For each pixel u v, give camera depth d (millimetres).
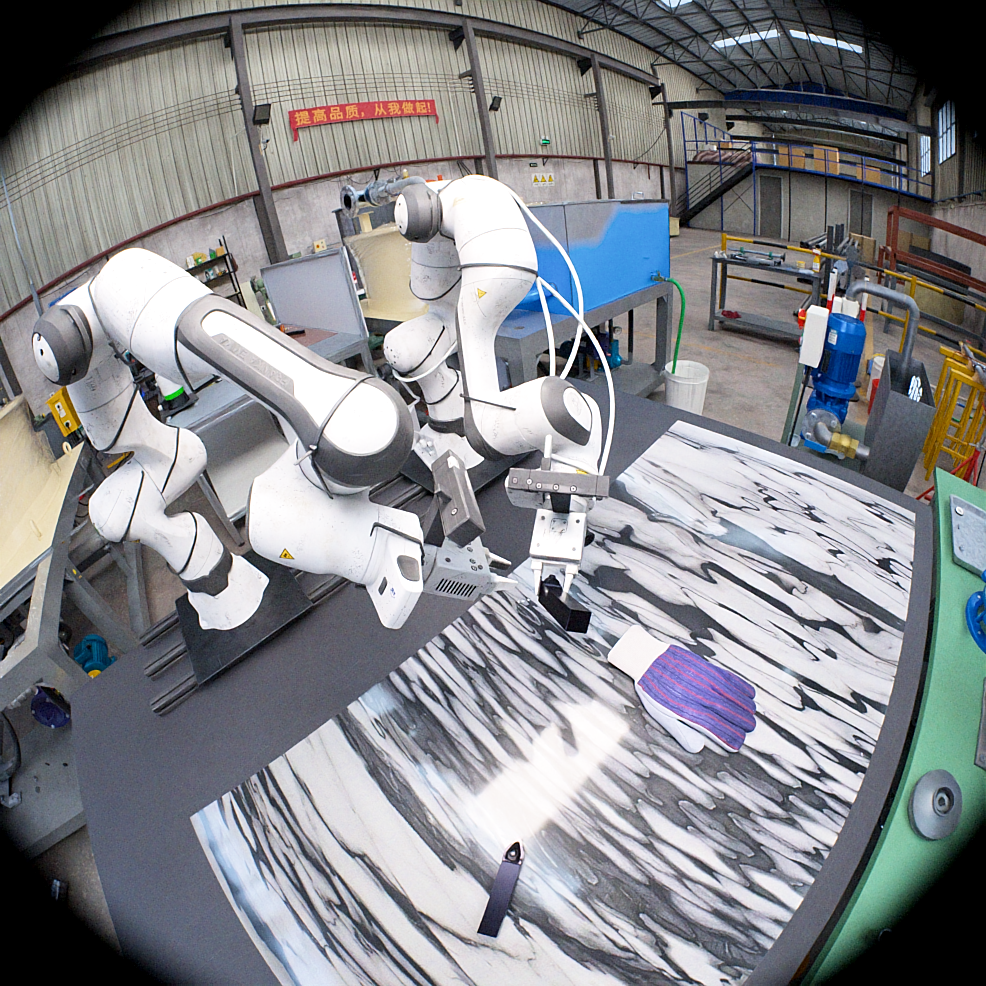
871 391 2351
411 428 371
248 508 358
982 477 1638
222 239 5680
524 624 716
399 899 370
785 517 798
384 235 2226
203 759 539
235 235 5809
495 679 638
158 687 660
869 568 636
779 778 411
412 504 1040
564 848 413
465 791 497
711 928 271
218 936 279
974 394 1568
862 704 445
